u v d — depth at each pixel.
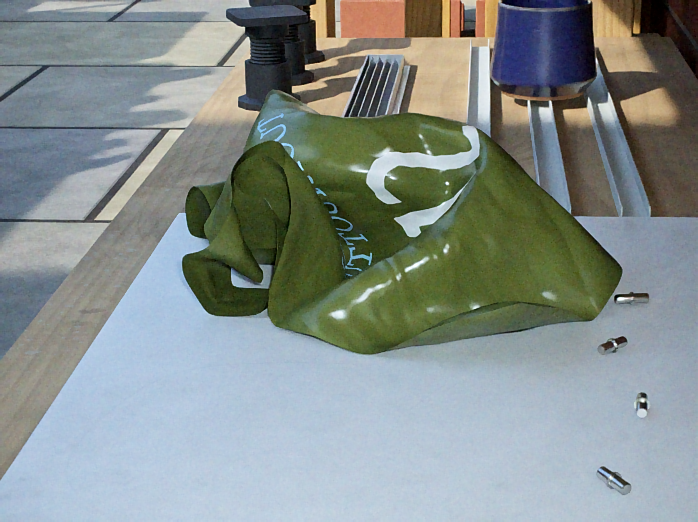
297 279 0.762
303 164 0.776
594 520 0.553
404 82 1.375
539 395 0.660
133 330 0.744
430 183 0.779
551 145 1.141
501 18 1.251
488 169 0.747
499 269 0.737
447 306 0.732
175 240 0.881
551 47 1.230
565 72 1.236
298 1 1.347
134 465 0.602
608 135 1.168
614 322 0.743
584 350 0.709
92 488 0.584
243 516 0.560
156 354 0.713
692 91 1.323
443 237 0.727
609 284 0.752
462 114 1.256
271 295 0.747
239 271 0.760
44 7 3.289
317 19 1.604
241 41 2.871
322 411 0.648
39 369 0.746
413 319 0.727
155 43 2.856
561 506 0.563
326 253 0.774
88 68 2.636
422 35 1.796
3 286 1.552
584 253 0.751
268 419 0.641
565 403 0.652
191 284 0.759
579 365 0.692
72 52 2.780
